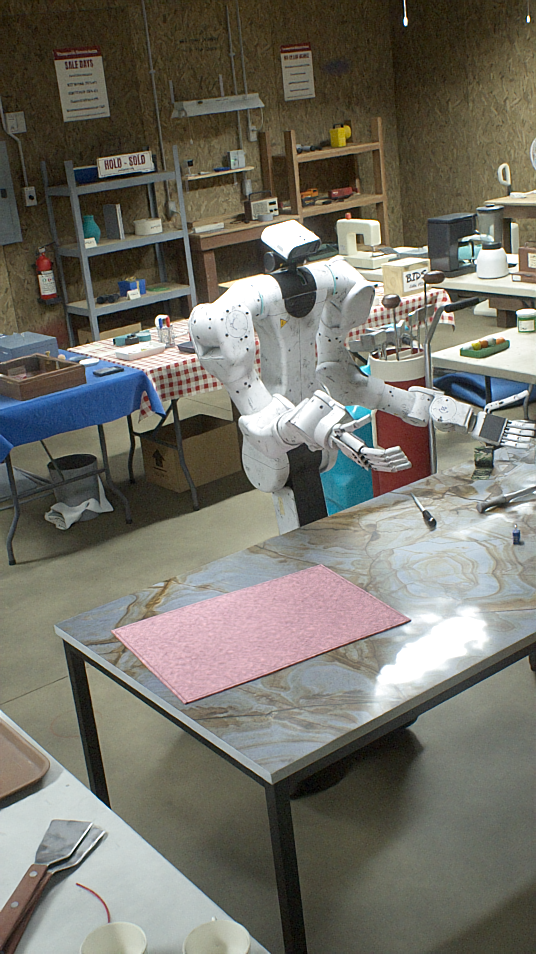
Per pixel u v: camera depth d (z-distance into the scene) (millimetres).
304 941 2034
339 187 9078
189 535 4990
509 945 2492
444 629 2286
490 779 3070
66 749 3448
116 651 2353
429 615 2351
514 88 8221
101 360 5137
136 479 5798
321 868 2802
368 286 2911
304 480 2984
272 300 2738
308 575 2595
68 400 4653
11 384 4612
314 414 2387
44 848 1785
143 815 3089
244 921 2655
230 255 8589
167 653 2311
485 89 8440
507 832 2853
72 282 7848
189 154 8186
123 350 5171
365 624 2335
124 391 4810
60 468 5398
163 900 1662
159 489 5612
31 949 1595
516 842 2813
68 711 3662
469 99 8592
